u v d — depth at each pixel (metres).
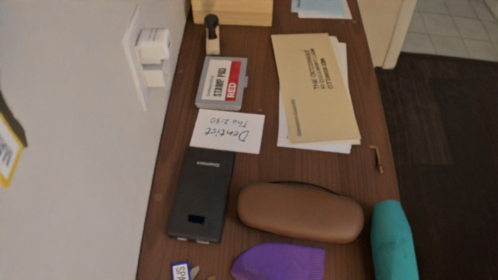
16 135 0.159
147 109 0.517
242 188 0.540
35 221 0.243
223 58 0.665
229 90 0.623
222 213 0.502
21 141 0.163
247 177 0.550
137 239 0.483
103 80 0.360
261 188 0.496
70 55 0.288
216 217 0.498
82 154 0.321
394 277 0.419
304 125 0.595
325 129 0.590
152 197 0.532
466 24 2.036
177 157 0.569
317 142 0.579
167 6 0.594
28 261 0.231
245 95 0.635
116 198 0.407
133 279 0.463
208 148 0.577
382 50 1.733
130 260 0.453
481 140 1.568
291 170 0.556
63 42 0.274
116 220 0.407
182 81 0.654
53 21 0.256
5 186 0.147
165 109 0.620
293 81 0.646
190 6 0.788
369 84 0.650
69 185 0.296
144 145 0.510
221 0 0.694
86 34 0.314
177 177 0.550
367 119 0.607
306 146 0.577
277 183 0.544
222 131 0.594
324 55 0.683
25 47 0.223
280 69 0.662
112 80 0.384
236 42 0.709
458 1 2.170
